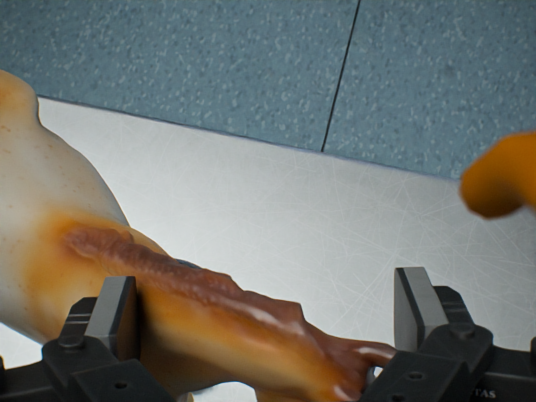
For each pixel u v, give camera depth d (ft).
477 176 0.260
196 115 5.543
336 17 5.737
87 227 0.905
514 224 2.139
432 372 0.601
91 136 2.240
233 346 0.778
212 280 0.799
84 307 0.791
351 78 5.596
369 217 2.154
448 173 5.379
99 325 0.726
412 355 0.623
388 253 2.124
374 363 0.775
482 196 0.263
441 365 0.609
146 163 2.213
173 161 2.213
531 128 5.457
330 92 5.569
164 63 5.664
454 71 5.593
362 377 0.771
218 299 0.784
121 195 2.188
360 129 5.485
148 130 2.241
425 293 0.764
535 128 5.457
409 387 0.584
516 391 0.667
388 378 0.595
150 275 0.825
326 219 2.155
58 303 0.891
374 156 5.426
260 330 0.772
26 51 5.717
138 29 5.746
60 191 0.942
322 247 2.133
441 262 2.114
